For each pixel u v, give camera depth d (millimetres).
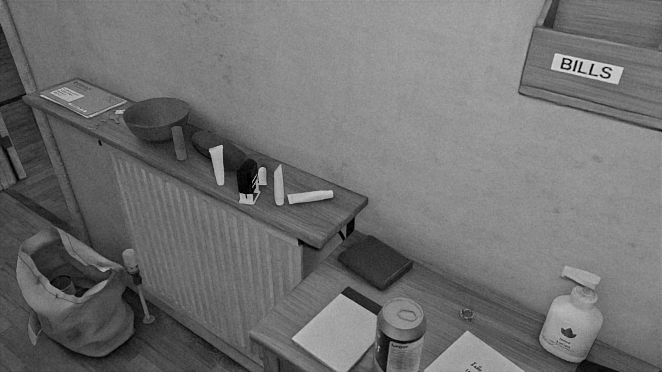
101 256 1851
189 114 1229
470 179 844
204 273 1408
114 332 1730
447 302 885
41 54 1534
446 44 756
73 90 1377
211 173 1065
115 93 1382
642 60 551
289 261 1134
